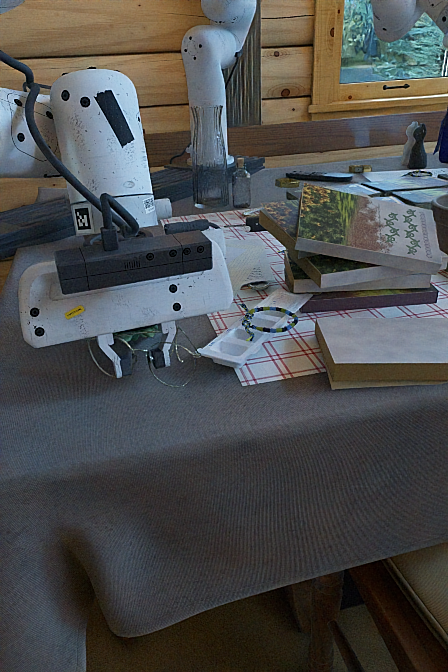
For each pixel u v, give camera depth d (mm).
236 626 1040
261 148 1720
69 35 1737
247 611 1068
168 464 407
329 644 853
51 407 478
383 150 2206
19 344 583
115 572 441
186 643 1015
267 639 1015
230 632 1030
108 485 408
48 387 508
